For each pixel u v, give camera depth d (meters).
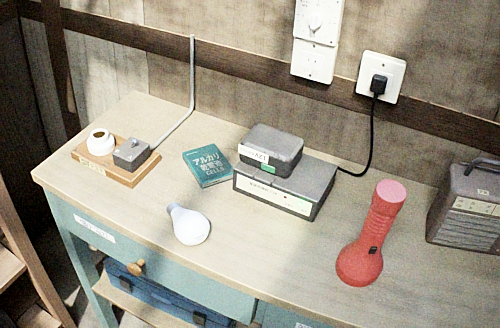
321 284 0.606
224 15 0.863
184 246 0.679
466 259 0.610
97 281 1.062
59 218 0.887
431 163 0.768
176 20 0.931
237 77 0.920
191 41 0.918
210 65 0.939
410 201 0.752
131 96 1.071
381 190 0.528
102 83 1.166
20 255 0.930
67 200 0.781
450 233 0.617
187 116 0.990
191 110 1.002
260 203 0.766
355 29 0.733
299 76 0.811
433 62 0.680
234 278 0.623
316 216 0.734
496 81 0.624
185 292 0.733
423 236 0.672
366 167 0.786
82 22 1.089
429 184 0.791
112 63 1.105
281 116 0.909
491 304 0.515
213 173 0.810
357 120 0.817
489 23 0.590
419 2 0.647
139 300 1.018
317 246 0.675
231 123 0.979
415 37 0.679
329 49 0.749
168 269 0.716
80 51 1.152
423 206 0.737
